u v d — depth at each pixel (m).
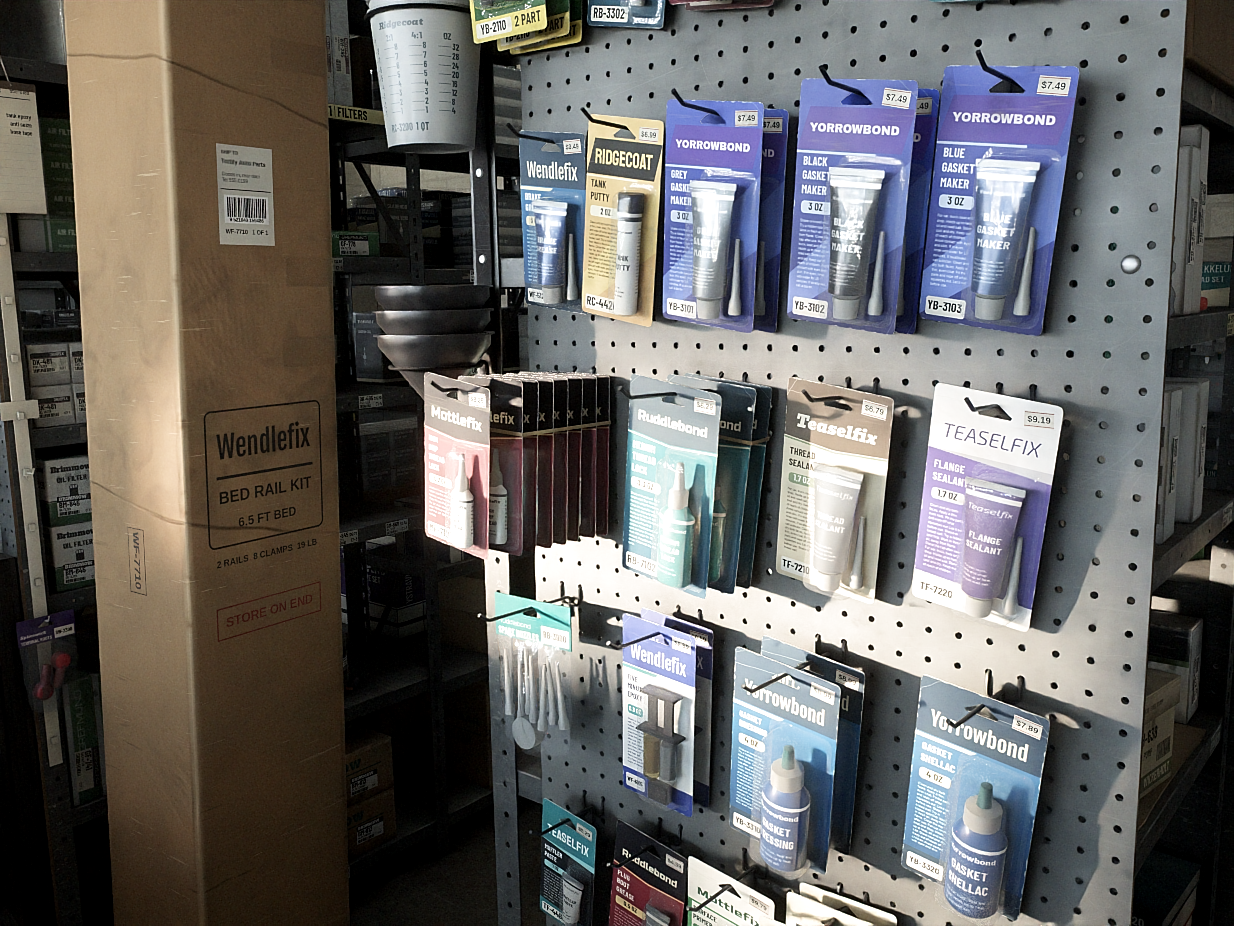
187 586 1.662
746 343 0.965
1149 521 0.772
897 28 0.840
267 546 1.768
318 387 1.826
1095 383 0.783
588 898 1.140
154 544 1.698
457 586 2.814
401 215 2.818
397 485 2.922
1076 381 0.791
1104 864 0.825
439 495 1.004
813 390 0.882
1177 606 1.662
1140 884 1.558
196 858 1.716
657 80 0.988
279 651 1.803
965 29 0.808
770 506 0.971
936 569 0.857
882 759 0.934
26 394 1.809
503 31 1.009
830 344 0.913
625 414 1.063
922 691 0.853
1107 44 0.748
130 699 1.786
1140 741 0.796
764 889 1.032
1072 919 0.846
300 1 1.737
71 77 1.709
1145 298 0.754
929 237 0.820
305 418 1.809
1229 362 1.536
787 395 0.900
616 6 0.984
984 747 0.831
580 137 1.000
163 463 1.660
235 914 1.773
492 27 1.016
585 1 1.028
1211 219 3.936
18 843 1.870
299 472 1.808
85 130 1.700
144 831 1.800
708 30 0.947
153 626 1.722
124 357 1.697
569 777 1.180
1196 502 1.348
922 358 0.863
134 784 1.805
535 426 0.984
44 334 2.165
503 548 0.997
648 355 1.036
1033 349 0.807
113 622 1.794
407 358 1.077
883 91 0.784
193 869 1.722
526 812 2.872
